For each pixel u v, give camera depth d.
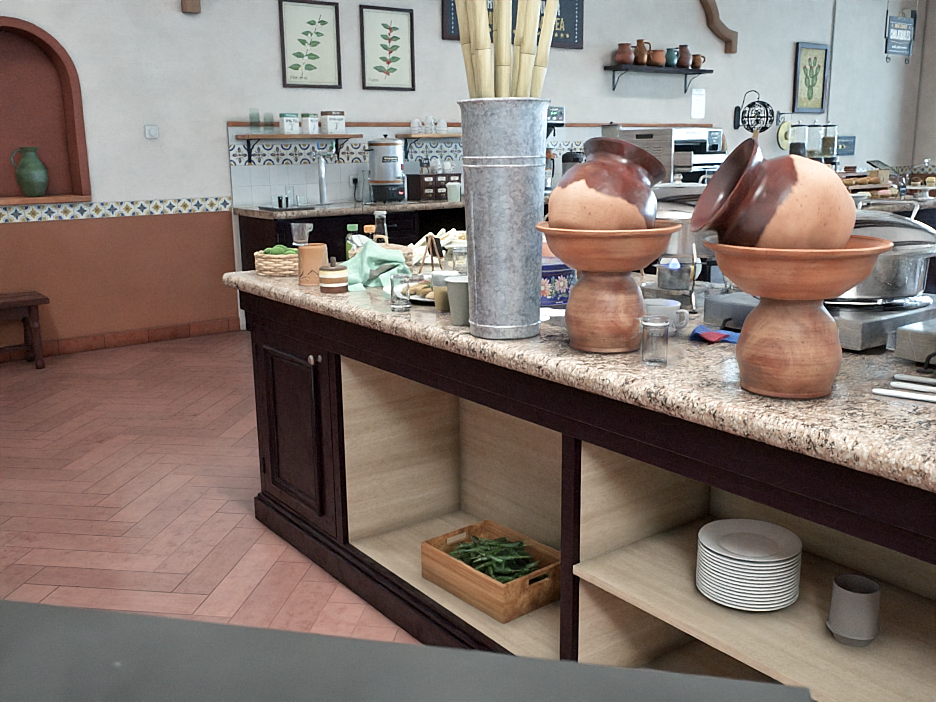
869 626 1.637
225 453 4.133
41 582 2.921
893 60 11.595
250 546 3.166
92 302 6.249
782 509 1.518
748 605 1.761
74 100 5.948
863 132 11.464
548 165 7.922
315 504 2.987
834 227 1.452
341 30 7.010
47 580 2.934
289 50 6.785
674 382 1.666
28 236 5.940
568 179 1.839
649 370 1.756
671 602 1.826
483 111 1.932
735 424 1.499
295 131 6.713
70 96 5.968
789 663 1.608
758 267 1.471
